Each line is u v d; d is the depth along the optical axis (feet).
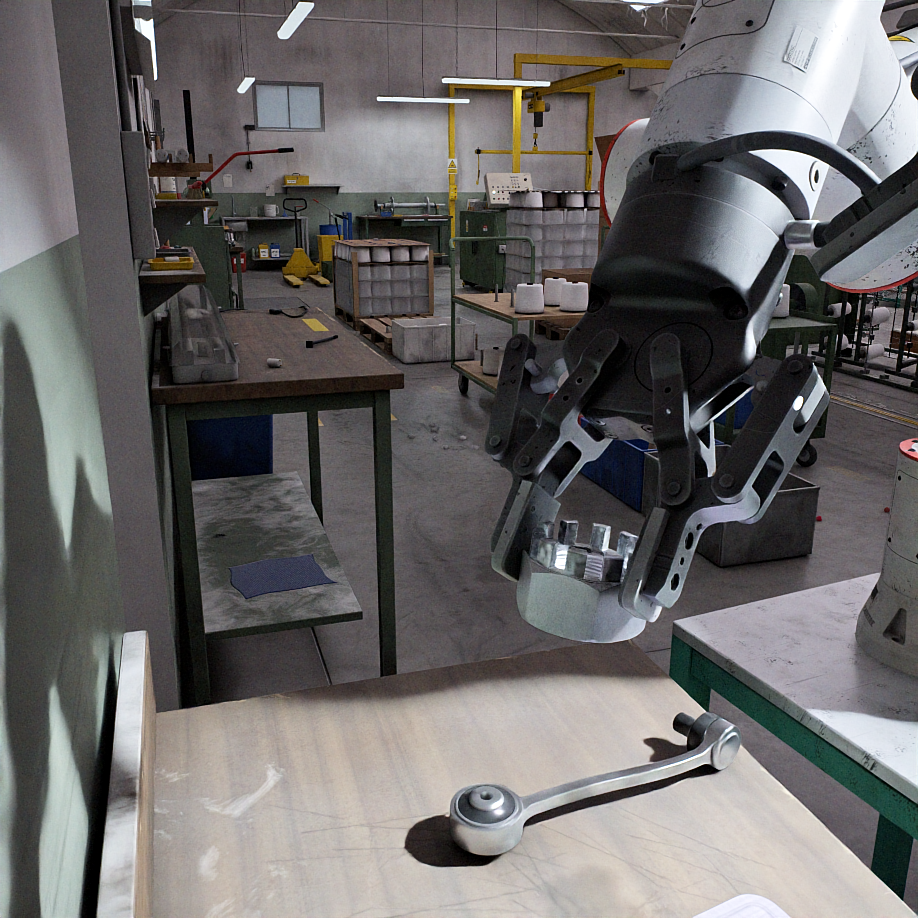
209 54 47.988
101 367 6.133
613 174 1.800
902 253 1.506
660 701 2.614
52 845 1.375
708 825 2.104
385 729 2.479
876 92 1.296
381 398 7.413
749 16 1.196
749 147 1.074
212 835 2.073
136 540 6.527
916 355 22.229
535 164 55.015
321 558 9.036
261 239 51.359
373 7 49.811
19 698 1.234
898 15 35.032
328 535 11.855
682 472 1.054
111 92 5.704
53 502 1.689
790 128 1.149
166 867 1.975
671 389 1.093
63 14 5.511
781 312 14.605
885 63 1.294
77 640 1.839
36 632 1.402
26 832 1.202
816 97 1.173
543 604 1.082
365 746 2.404
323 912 1.851
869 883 1.927
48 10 2.354
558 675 2.754
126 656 2.344
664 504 1.068
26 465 1.446
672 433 1.067
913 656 2.872
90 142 5.744
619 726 2.492
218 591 8.295
